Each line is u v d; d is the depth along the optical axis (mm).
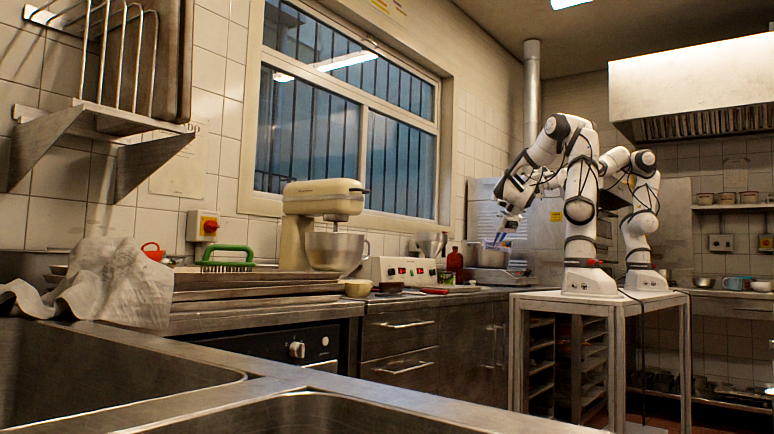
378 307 1558
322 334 1334
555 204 3120
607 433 368
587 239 1887
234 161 1961
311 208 1830
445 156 3377
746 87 3062
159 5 1352
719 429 3352
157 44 1347
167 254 1730
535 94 3894
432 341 1846
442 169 3381
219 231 1898
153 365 620
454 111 3386
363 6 2624
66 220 1480
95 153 1551
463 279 2922
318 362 1326
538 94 3911
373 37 2840
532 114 3878
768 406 3219
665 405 3897
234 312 1099
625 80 3470
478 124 3692
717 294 3339
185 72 1345
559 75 4667
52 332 791
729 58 3127
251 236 2017
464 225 3476
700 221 3885
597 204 1922
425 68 3282
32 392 807
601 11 3476
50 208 1447
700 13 3453
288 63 2317
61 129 1190
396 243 2821
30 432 328
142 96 1379
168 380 598
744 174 3814
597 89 4507
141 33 1303
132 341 675
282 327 1269
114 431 336
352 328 1432
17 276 1203
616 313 1662
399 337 1679
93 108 1196
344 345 1430
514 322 1884
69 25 1471
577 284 1869
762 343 3656
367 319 1545
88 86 1538
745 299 3257
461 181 3458
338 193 1762
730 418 3612
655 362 4039
